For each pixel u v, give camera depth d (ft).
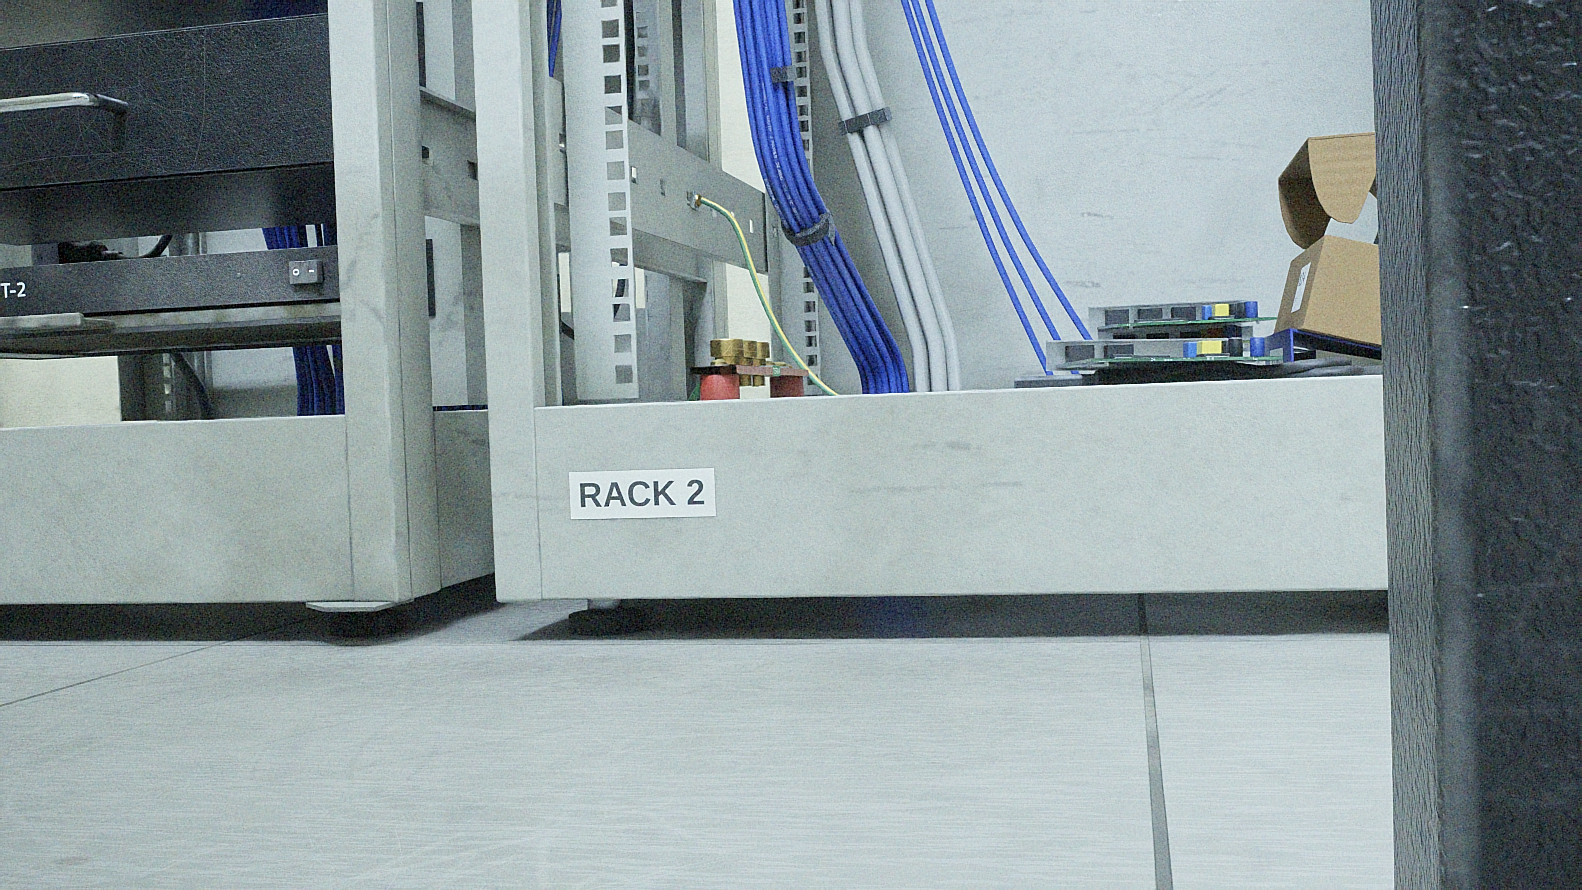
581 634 2.486
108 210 3.379
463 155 2.856
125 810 1.455
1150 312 3.714
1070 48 4.359
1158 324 3.242
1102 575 2.225
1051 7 4.366
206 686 2.131
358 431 2.455
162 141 2.973
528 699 1.952
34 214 3.390
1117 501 2.217
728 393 2.677
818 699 1.883
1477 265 0.424
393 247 2.476
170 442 2.526
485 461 2.812
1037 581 2.245
